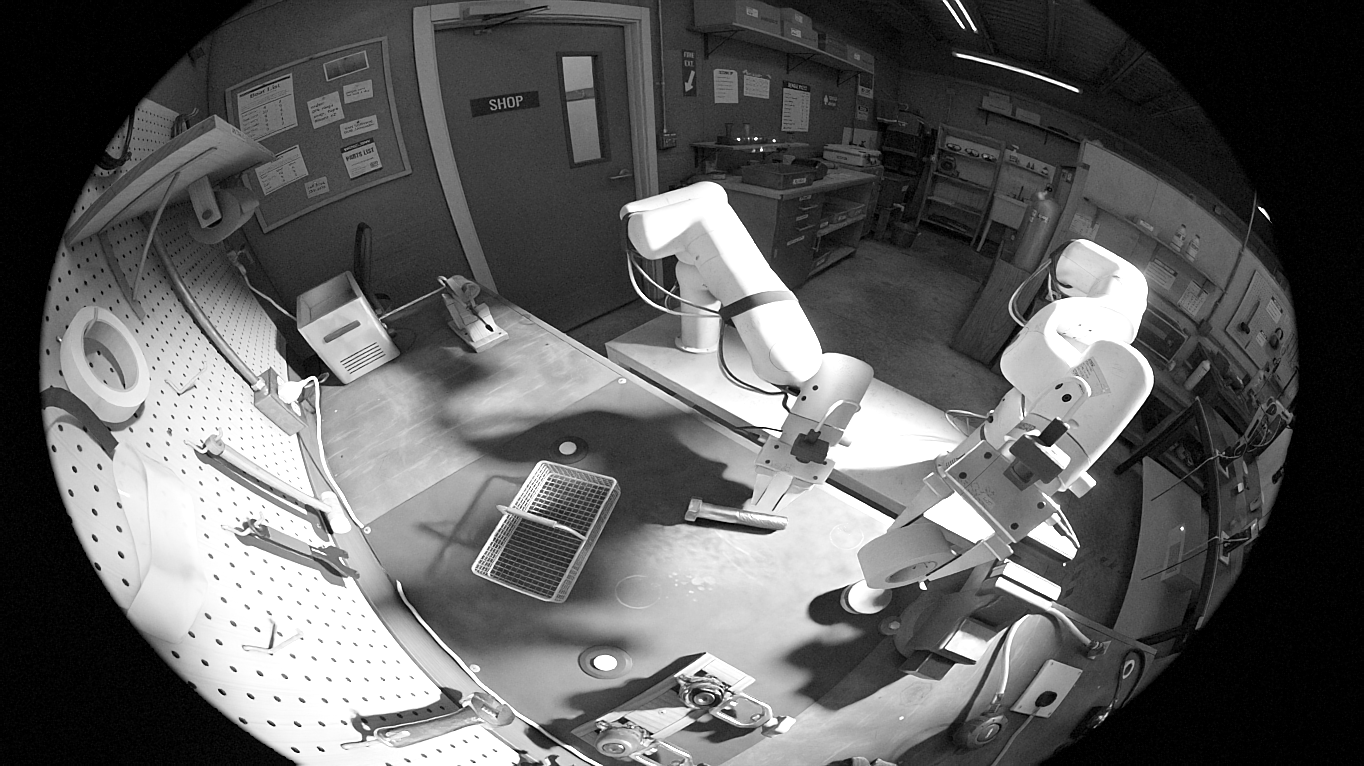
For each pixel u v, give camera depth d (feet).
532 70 3.466
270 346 1.928
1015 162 8.467
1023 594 0.727
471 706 0.580
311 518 1.112
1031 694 0.473
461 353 2.599
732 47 4.698
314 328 1.913
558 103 4.146
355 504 1.597
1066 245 1.085
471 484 1.755
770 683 0.956
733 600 1.297
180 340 0.747
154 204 0.421
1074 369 0.622
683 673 0.983
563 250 6.123
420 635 1.010
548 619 1.219
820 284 8.707
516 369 2.448
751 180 5.912
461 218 4.267
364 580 1.082
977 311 5.905
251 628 0.299
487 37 2.635
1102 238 4.021
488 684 0.912
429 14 1.721
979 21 2.812
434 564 1.379
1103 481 3.822
